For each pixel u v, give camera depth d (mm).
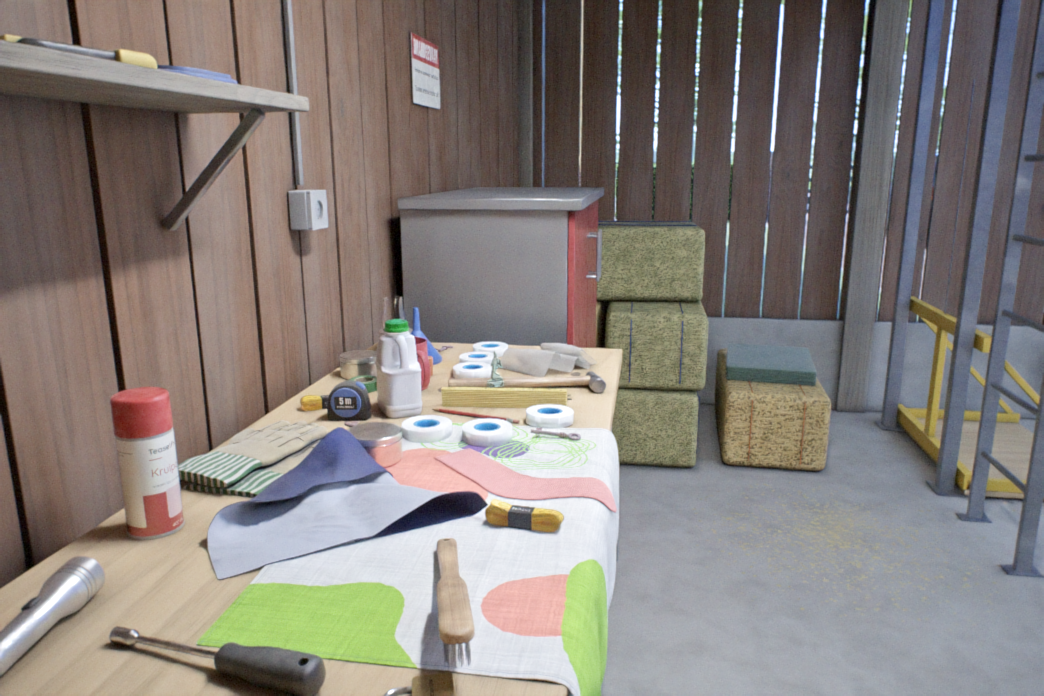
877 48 3786
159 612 781
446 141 2735
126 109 1070
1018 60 3756
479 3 3155
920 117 3614
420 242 2111
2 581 890
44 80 722
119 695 659
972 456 3489
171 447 935
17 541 909
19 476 913
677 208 4188
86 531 1025
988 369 2825
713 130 4063
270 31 1461
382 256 2122
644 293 3593
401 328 1357
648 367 3392
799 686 2020
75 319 991
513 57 3945
